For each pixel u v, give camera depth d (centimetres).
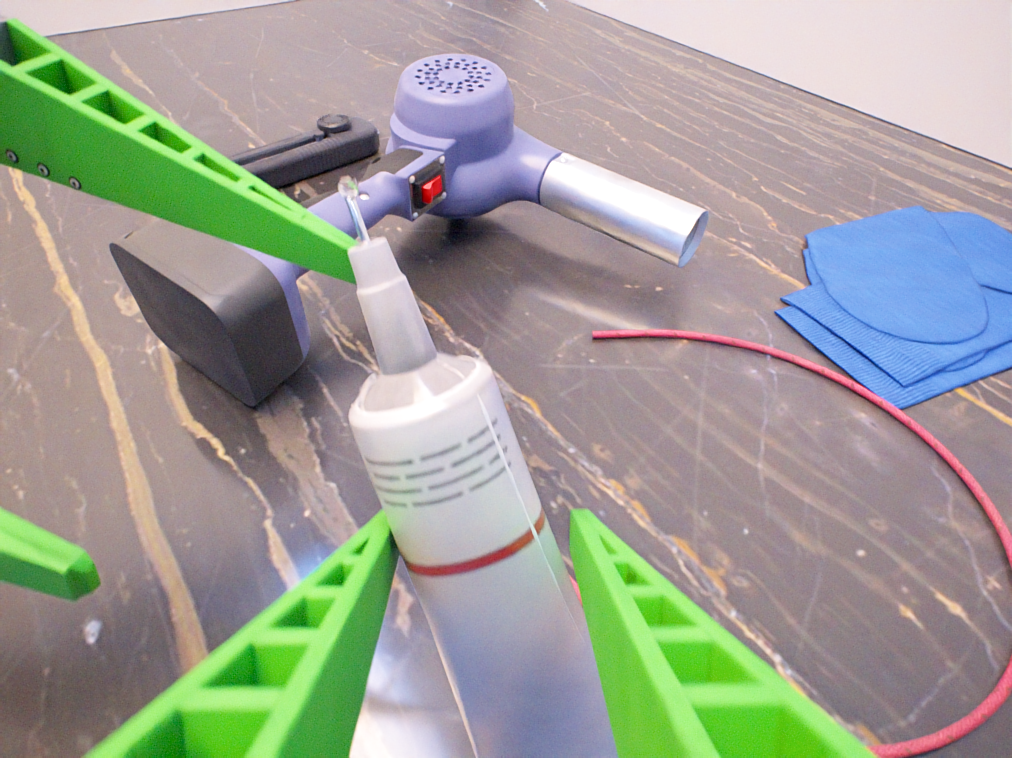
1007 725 22.5
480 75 40.0
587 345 36.5
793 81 65.6
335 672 8.5
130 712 22.3
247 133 55.5
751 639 24.5
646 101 62.3
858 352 36.2
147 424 31.7
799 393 34.1
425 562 12.8
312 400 33.1
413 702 22.7
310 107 59.7
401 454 11.6
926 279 39.9
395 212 38.9
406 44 72.9
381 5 83.7
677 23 74.1
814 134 57.5
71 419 31.8
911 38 55.8
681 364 35.5
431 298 39.4
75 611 24.8
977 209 48.4
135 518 27.9
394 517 12.6
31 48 17.5
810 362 35.2
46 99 16.3
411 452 11.5
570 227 45.5
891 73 58.0
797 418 32.8
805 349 36.6
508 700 15.2
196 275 28.7
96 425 31.6
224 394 33.3
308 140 50.6
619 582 10.6
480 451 11.9
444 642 14.2
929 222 44.4
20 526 10.0
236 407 32.6
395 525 12.7
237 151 53.0
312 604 10.0
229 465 30.0
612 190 39.6
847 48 60.3
